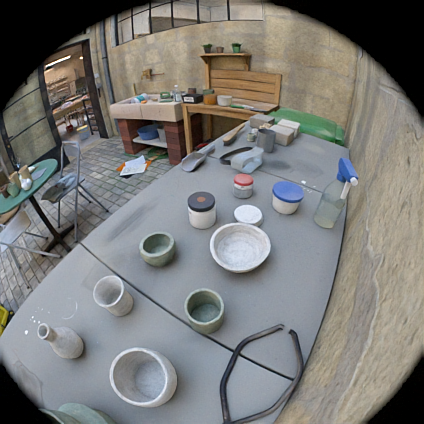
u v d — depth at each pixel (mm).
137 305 414
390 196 254
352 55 912
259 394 289
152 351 271
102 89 2708
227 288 437
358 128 763
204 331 354
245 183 591
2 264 1496
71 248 1625
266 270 462
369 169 437
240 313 398
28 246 1661
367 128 538
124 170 2454
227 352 347
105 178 2370
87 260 494
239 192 617
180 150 2240
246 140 942
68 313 392
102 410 257
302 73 1357
